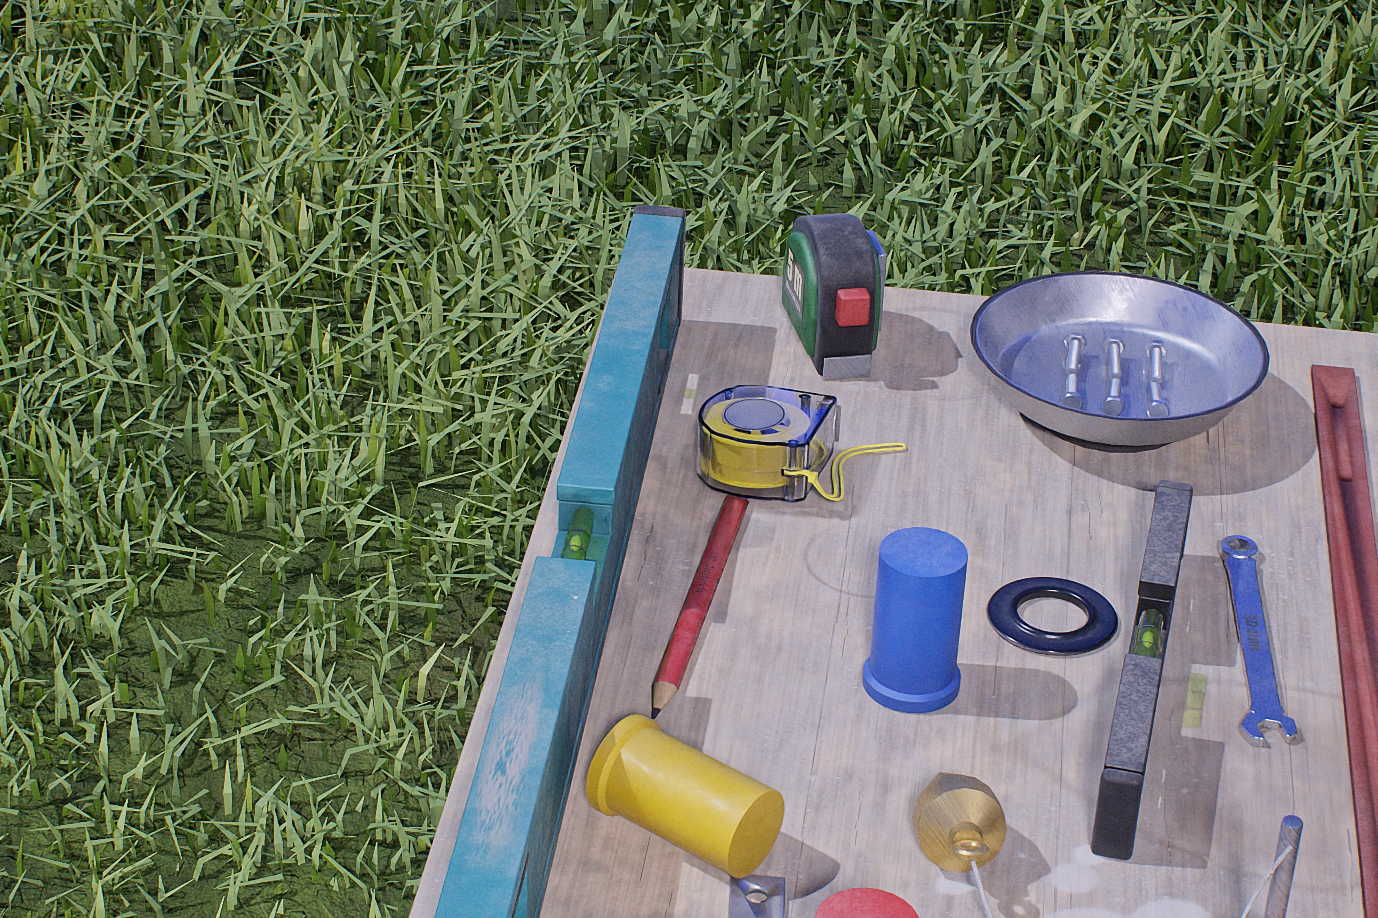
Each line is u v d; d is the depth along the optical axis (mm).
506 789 1090
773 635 1296
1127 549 1365
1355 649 1296
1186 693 1271
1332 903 1157
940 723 1246
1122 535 1375
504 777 1095
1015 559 1355
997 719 1250
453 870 1050
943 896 1151
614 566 1307
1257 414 1474
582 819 1183
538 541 1352
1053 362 1484
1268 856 1180
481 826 1071
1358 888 1165
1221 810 1204
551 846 1154
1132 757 1164
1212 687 1276
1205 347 1489
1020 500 1398
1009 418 1461
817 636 1297
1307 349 1532
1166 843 1184
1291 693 1274
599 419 1316
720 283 1568
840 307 1458
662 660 1269
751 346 1512
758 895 1148
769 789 1143
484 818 1075
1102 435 1406
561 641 1171
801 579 1334
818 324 1474
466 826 1071
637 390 1339
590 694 1244
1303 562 1362
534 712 1130
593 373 1350
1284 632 1313
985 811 1147
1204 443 1448
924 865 1167
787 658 1282
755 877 1152
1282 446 1449
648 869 1158
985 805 1148
